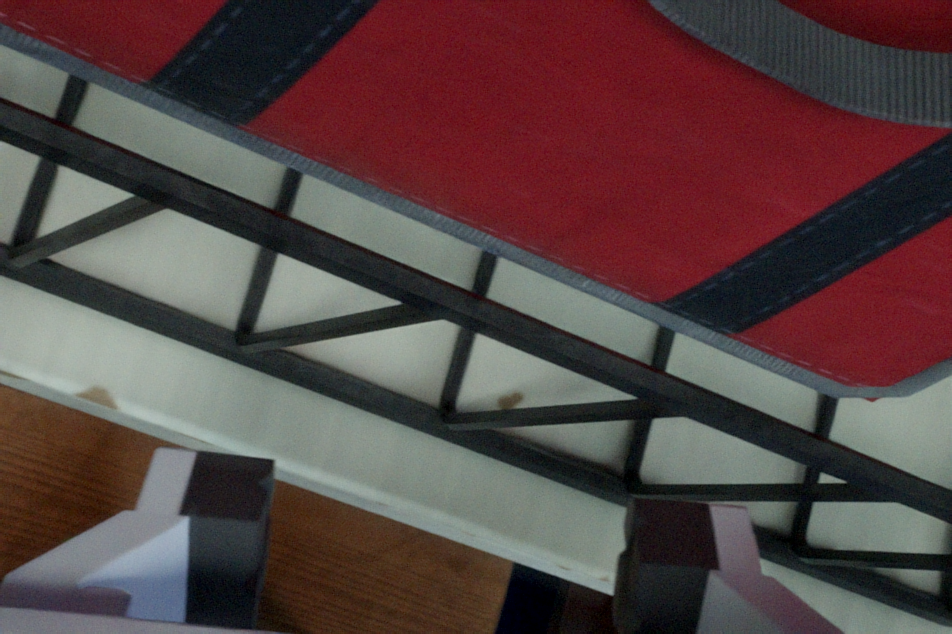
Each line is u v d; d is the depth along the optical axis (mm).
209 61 341
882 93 310
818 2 308
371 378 398
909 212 360
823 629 209
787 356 419
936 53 316
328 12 323
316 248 282
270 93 347
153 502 218
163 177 272
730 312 401
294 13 325
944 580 466
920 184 352
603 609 1490
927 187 352
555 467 410
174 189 273
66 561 204
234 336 378
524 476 413
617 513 423
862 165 347
